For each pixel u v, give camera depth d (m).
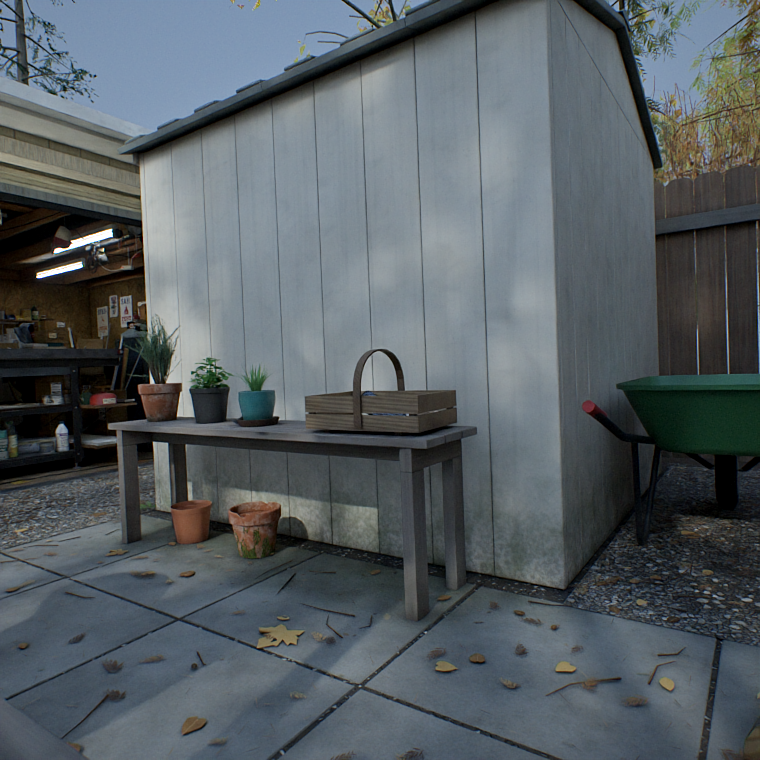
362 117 1.946
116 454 4.686
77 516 2.675
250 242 2.287
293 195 2.142
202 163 2.441
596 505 1.924
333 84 2.010
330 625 1.448
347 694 1.146
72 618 1.552
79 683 1.221
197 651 1.328
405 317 1.877
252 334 2.303
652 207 3.073
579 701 1.089
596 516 1.921
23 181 3.595
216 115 2.331
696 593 1.551
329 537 2.110
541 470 1.632
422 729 1.024
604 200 2.114
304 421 2.012
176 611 1.572
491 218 1.688
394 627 1.423
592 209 1.958
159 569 1.914
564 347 1.647
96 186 3.993
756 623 1.367
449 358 1.789
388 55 1.872
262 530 1.969
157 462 2.720
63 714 1.111
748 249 3.116
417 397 1.457
